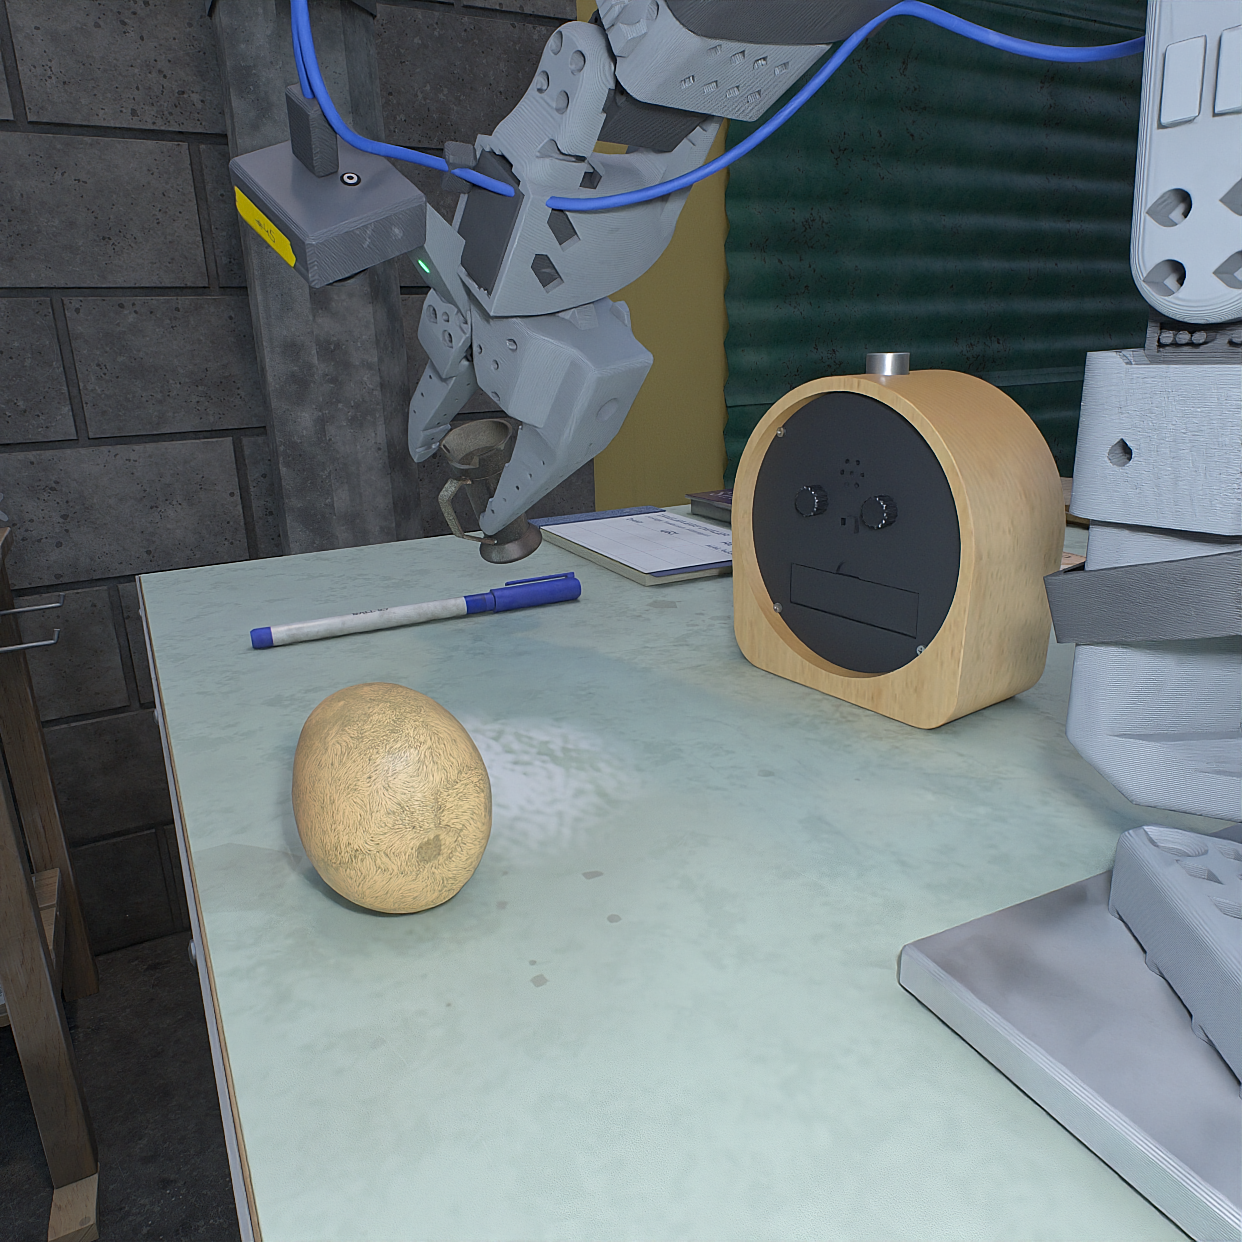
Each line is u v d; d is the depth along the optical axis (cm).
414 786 17.9
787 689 31.8
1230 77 12.6
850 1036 16.0
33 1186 106.6
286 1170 13.8
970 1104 14.5
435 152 142.4
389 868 18.0
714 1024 16.4
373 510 125.2
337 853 17.9
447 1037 16.3
